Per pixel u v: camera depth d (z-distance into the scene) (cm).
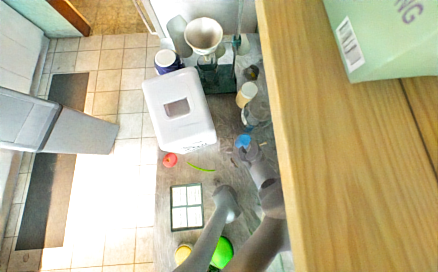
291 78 13.3
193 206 61.9
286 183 12.3
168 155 61.7
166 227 60.5
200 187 63.5
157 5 71.9
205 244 30.1
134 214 141.3
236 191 63.5
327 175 11.5
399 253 10.3
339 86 13.2
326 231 10.6
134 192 145.7
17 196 145.0
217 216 40.5
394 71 11.8
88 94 169.5
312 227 10.6
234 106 72.3
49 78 174.2
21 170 150.6
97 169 150.7
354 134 12.2
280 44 14.2
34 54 164.9
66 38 186.9
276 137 13.8
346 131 12.2
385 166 11.6
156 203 62.5
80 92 169.6
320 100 12.9
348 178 11.4
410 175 11.4
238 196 63.1
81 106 165.9
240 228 60.3
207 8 74.8
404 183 11.3
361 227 10.6
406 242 10.4
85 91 170.0
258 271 18.3
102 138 140.1
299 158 11.7
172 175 65.1
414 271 10.0
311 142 12.0
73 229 138.5
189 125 42.9
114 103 167.0
